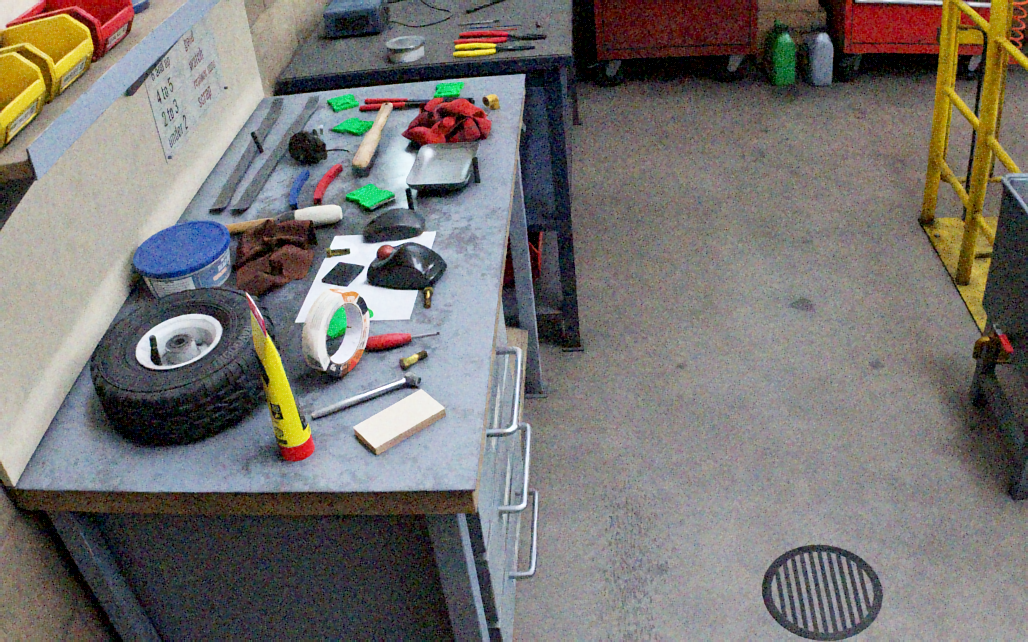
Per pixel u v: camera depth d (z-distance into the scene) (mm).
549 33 2247
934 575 1876
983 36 2610
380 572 1231
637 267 2945
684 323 2688
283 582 1259
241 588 1275
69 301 1260
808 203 3177
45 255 1198
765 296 2757
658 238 3073
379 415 1136
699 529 2068
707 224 3118
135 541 1233
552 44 2179
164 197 1579
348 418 1155
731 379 2470
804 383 2427
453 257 1436
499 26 2324
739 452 2249
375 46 2300
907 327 2572
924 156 3403
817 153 3478
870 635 1780
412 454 1093
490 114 1868
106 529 1223
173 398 1097
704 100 3958
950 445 2181
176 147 1625
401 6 2572
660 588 1947
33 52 909
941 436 2210
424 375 1210
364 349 1268
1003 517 1973
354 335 1241
